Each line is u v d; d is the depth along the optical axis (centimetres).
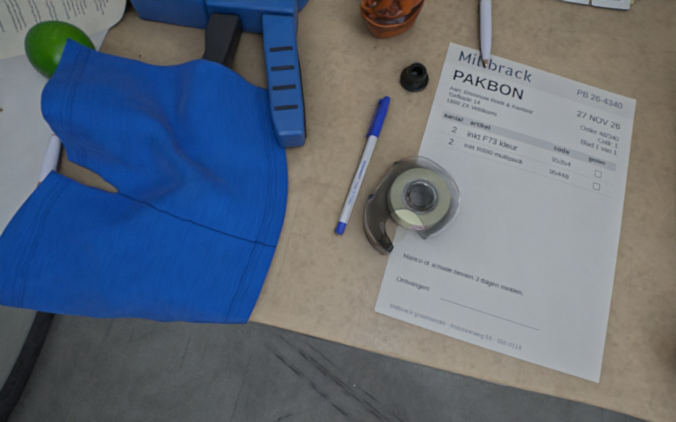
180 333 121.5
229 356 120.2
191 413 116.0
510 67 43.5
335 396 118.3
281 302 36.6
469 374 35.6
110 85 35.3
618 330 36.8
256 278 36.5
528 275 37.8
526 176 40.3
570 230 39.1
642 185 40.6
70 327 120.8
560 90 43.0
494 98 42.4
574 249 38.6
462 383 120.2
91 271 36.1
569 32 45.0
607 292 37.6
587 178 40.5
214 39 39.3
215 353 120.3
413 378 120.2
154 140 36.1
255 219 37.0
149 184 38.2
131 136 35.5
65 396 115.9
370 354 121.5
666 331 36.9
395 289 37.1
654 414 35.1
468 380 120.5
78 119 33.3
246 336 121.8
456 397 119.2
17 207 37.7
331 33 43.9
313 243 38.0
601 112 42.5
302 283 37.1
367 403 118.1
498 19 45.1
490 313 36.9
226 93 38.1
